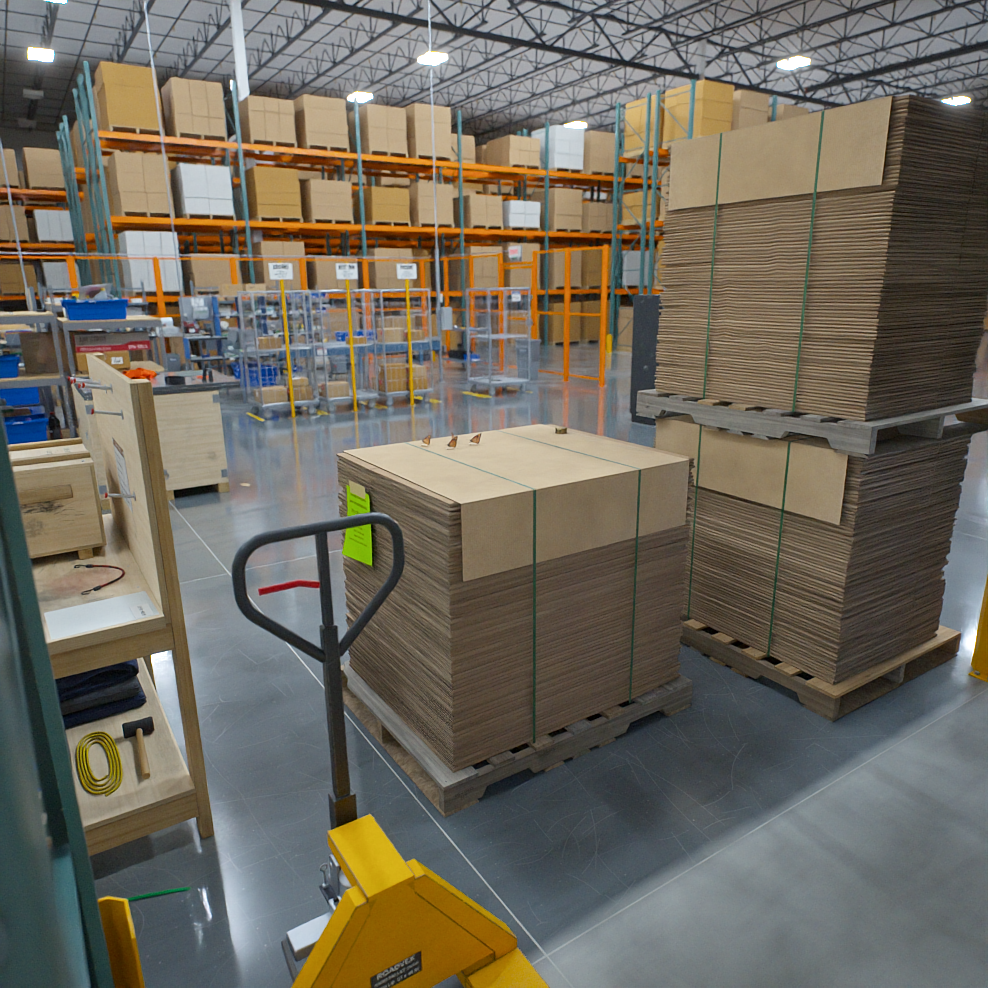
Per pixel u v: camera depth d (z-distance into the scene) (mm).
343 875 1832
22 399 10948
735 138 3044
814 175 2787
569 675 2768
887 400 2866
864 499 2893
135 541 2523
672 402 3496
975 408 3116
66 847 1266
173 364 14674
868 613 3120
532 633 2627
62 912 1134
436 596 2459
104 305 7531
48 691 1179
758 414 3105
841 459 2868
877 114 2562
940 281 2872
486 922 1852
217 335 13535
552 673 2722
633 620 2875
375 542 2840
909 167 2577
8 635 870
